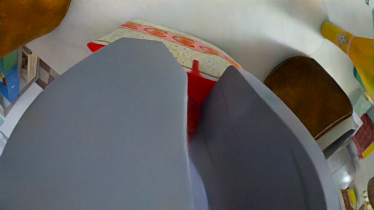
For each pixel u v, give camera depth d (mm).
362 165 344
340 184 452
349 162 457
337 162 548
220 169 55
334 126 60
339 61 112
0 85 517
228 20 103
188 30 111
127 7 94
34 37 64
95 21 98
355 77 115
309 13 83
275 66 126
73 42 108
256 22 102
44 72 993
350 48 56
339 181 466
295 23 95
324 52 109
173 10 99
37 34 64
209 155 61
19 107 761
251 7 93
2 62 388
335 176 521
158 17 102
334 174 538
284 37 108
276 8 89
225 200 50
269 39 111
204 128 69
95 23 100
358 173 391
